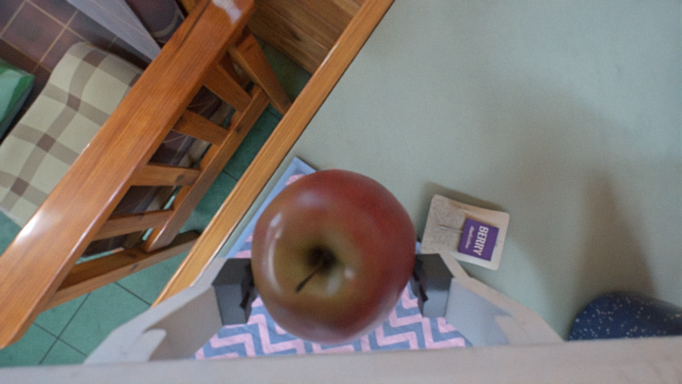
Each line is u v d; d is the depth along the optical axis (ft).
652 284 0.633
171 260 3.448
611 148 0.623
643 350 0.174
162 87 1.524
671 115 0.630
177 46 1.532
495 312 0.244
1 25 2.010
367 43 0.592
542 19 0.611
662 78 0.627
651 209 0.630
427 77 0.600
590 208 0.623
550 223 0.618
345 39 0.589
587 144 0.620
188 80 1.533
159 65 1.524
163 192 2.464
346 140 0.593
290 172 0.575
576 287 0.623
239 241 0.571
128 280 3.425
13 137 1.856
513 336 0.210
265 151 0.583
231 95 2.161
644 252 0.631
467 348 0.177
